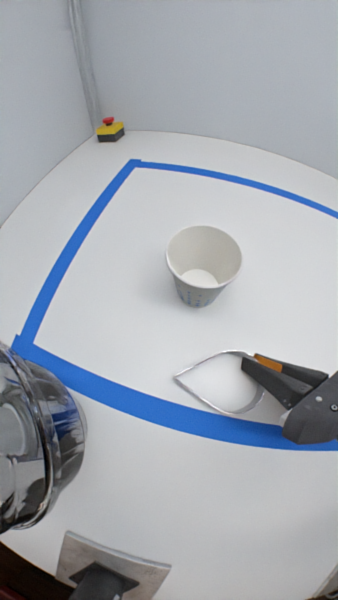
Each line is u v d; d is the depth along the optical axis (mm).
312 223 379
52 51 215
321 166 477
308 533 133
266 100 368
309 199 416
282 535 142
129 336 283
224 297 306
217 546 146
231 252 250
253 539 146
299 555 110
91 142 549
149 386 255
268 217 379
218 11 151
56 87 321
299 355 266
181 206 387
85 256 340
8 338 277
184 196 401
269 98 359
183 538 156
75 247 349
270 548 132
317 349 268
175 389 253
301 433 115
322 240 359
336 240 361
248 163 471
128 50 297
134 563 123
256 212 384
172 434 228
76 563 109
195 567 125
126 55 314
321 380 167
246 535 152
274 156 503
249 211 384
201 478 201
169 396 249
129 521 169
